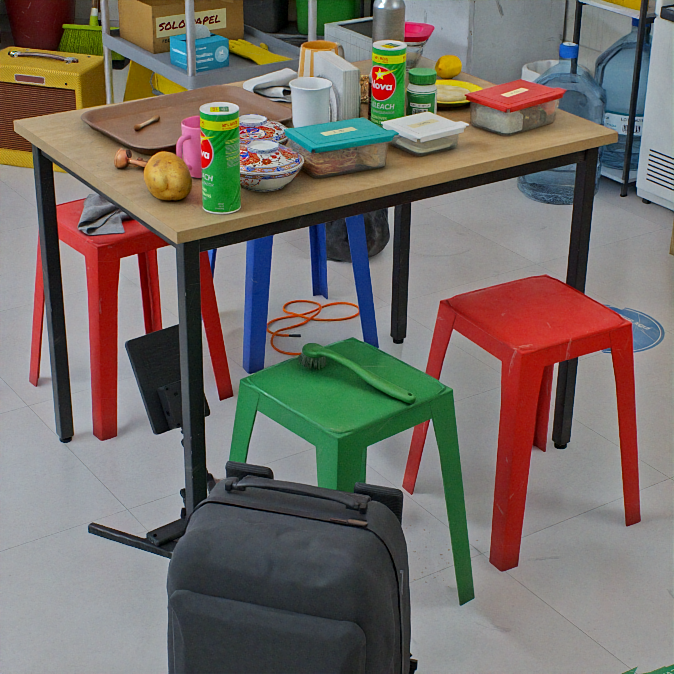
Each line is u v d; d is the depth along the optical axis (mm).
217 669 2098
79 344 3652
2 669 2520
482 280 4038
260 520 2093
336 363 2601
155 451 3187
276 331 3704
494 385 3481
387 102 2807
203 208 2482
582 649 2588
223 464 3141
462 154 2757
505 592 2737
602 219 4463
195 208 2487
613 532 2923
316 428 2410
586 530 2928
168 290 3953
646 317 3833
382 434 2440
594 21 5080
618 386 2808
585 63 5169
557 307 2825
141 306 3859
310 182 2609
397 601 2104
